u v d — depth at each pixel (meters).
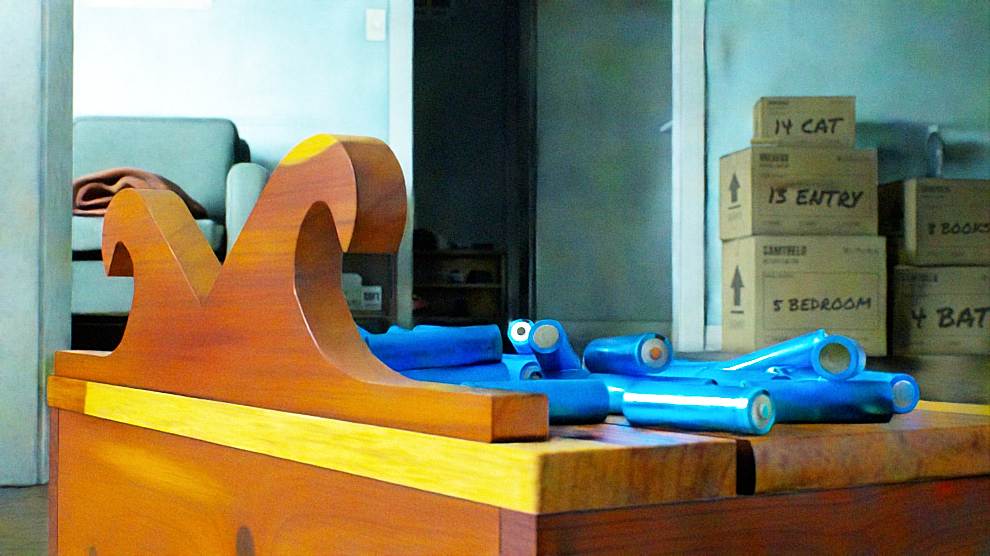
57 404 0.754
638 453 0.391
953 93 5.478
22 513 1.115
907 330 4.971
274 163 5.240
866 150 5.001
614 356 0.502
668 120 6.795
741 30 5.407
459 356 0.510
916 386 0.515
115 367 0.671
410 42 5.275
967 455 0.456
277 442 0.512
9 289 1.275
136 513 0.643
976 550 0.463
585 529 0.380
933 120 5.468
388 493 0.441
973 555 0.462
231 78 5.232
